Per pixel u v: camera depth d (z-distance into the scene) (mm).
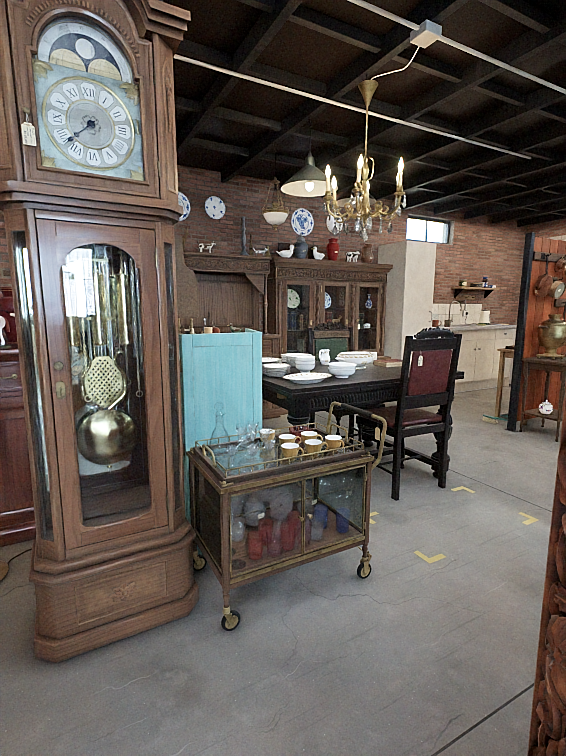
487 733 1146
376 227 5298
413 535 2125
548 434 3844
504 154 3528
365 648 1422
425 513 2353
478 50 2267
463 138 3149
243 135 3360
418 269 5070
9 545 2034
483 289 6285
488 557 1943
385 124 3018
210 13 1986
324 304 4692
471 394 5619
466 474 2908
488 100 2805
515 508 2419
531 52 2122
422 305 5189
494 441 3634
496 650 1419
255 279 4321
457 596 1680
